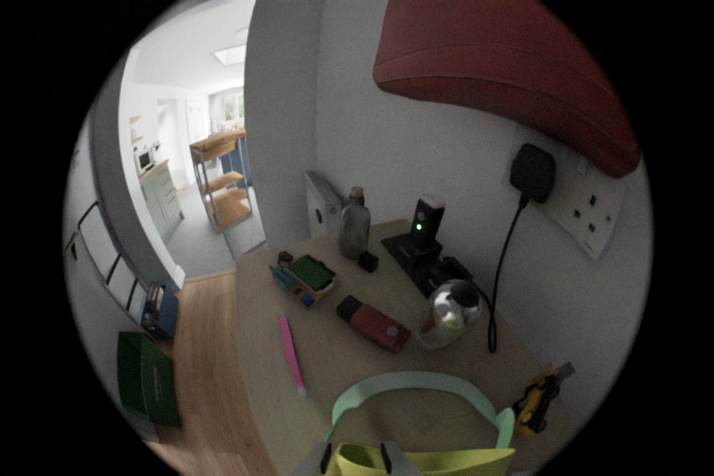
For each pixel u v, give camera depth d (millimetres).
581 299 83
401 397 124
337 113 608
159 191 1185
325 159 865
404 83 142
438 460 58
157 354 431
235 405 526
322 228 746
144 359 289
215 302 1027
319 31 545
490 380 122
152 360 355
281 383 127
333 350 163
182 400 375
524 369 117
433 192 308
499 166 180
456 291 126
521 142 120
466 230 259
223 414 448
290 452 69
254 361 139
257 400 106
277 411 102
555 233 124
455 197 266
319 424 99
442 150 262
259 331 168
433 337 137
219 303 1030
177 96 1556
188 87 1768
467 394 114
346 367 149
